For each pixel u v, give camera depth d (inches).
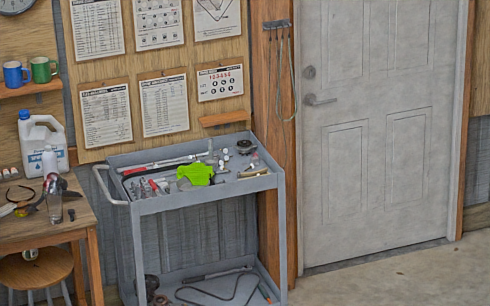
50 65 197.89
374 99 223.88
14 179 199.16
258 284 222.05
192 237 225.26
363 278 232.87
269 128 212.39
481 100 232.33
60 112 202.24
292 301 226.57
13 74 191.86
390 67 221.85
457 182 237.61
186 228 223.90
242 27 207.18
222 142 215.00
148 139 210.31
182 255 226.39
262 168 208.49
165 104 208.00
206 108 211.69
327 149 224.94
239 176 205.08
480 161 241.86
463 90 228.29
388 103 225.40
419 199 238.06
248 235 226.14
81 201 191.99
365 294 227.92
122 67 202.48
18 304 218.25
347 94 221.27
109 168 206.89
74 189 195.66
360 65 219.15
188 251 226.34
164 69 205.43
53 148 197.84
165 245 224.46
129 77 203.76
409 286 229.89
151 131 209.33
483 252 239.97
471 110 232.53
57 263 195.96
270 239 223.15
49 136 197.82
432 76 226.25
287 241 224.75
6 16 191.56
